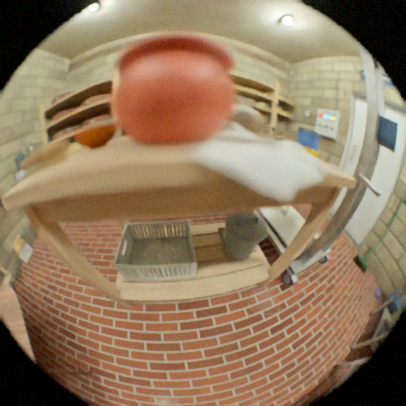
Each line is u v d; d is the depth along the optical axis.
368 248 0.599
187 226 0.793
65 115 0.760
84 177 0.103
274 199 0.243
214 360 0.339
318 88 0.879
